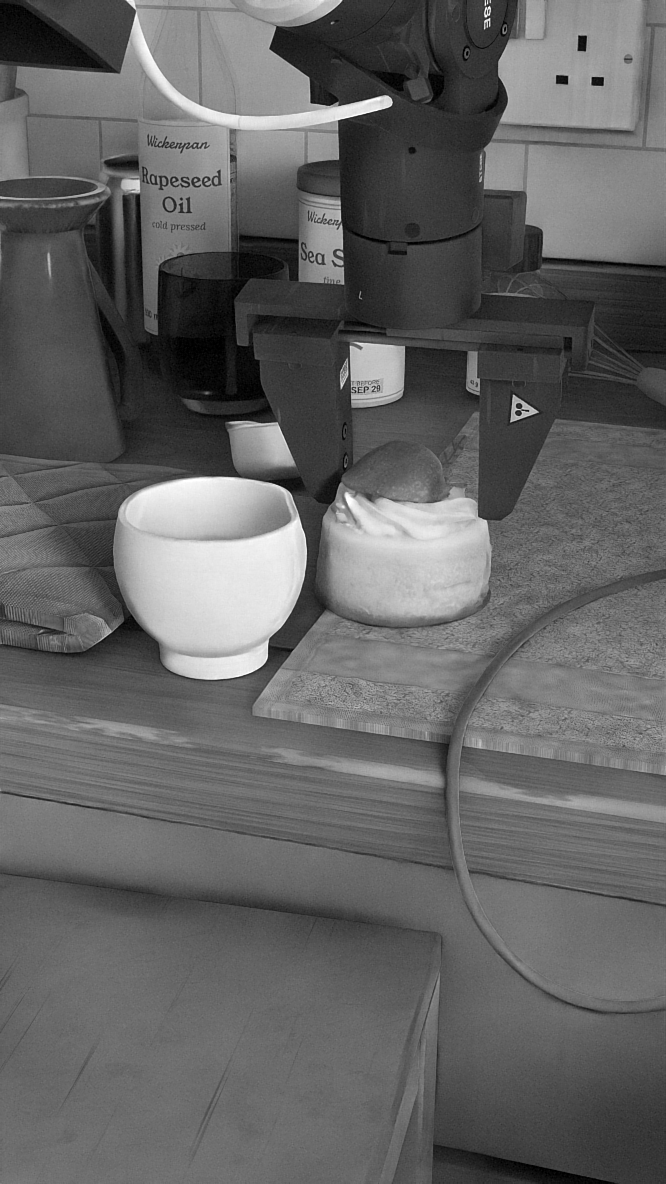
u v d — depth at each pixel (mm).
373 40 619
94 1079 582
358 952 651
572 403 1065
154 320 1093
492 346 715
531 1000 701
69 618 717
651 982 681
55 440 931
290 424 761
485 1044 716
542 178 1160
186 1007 619
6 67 1072
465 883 618
